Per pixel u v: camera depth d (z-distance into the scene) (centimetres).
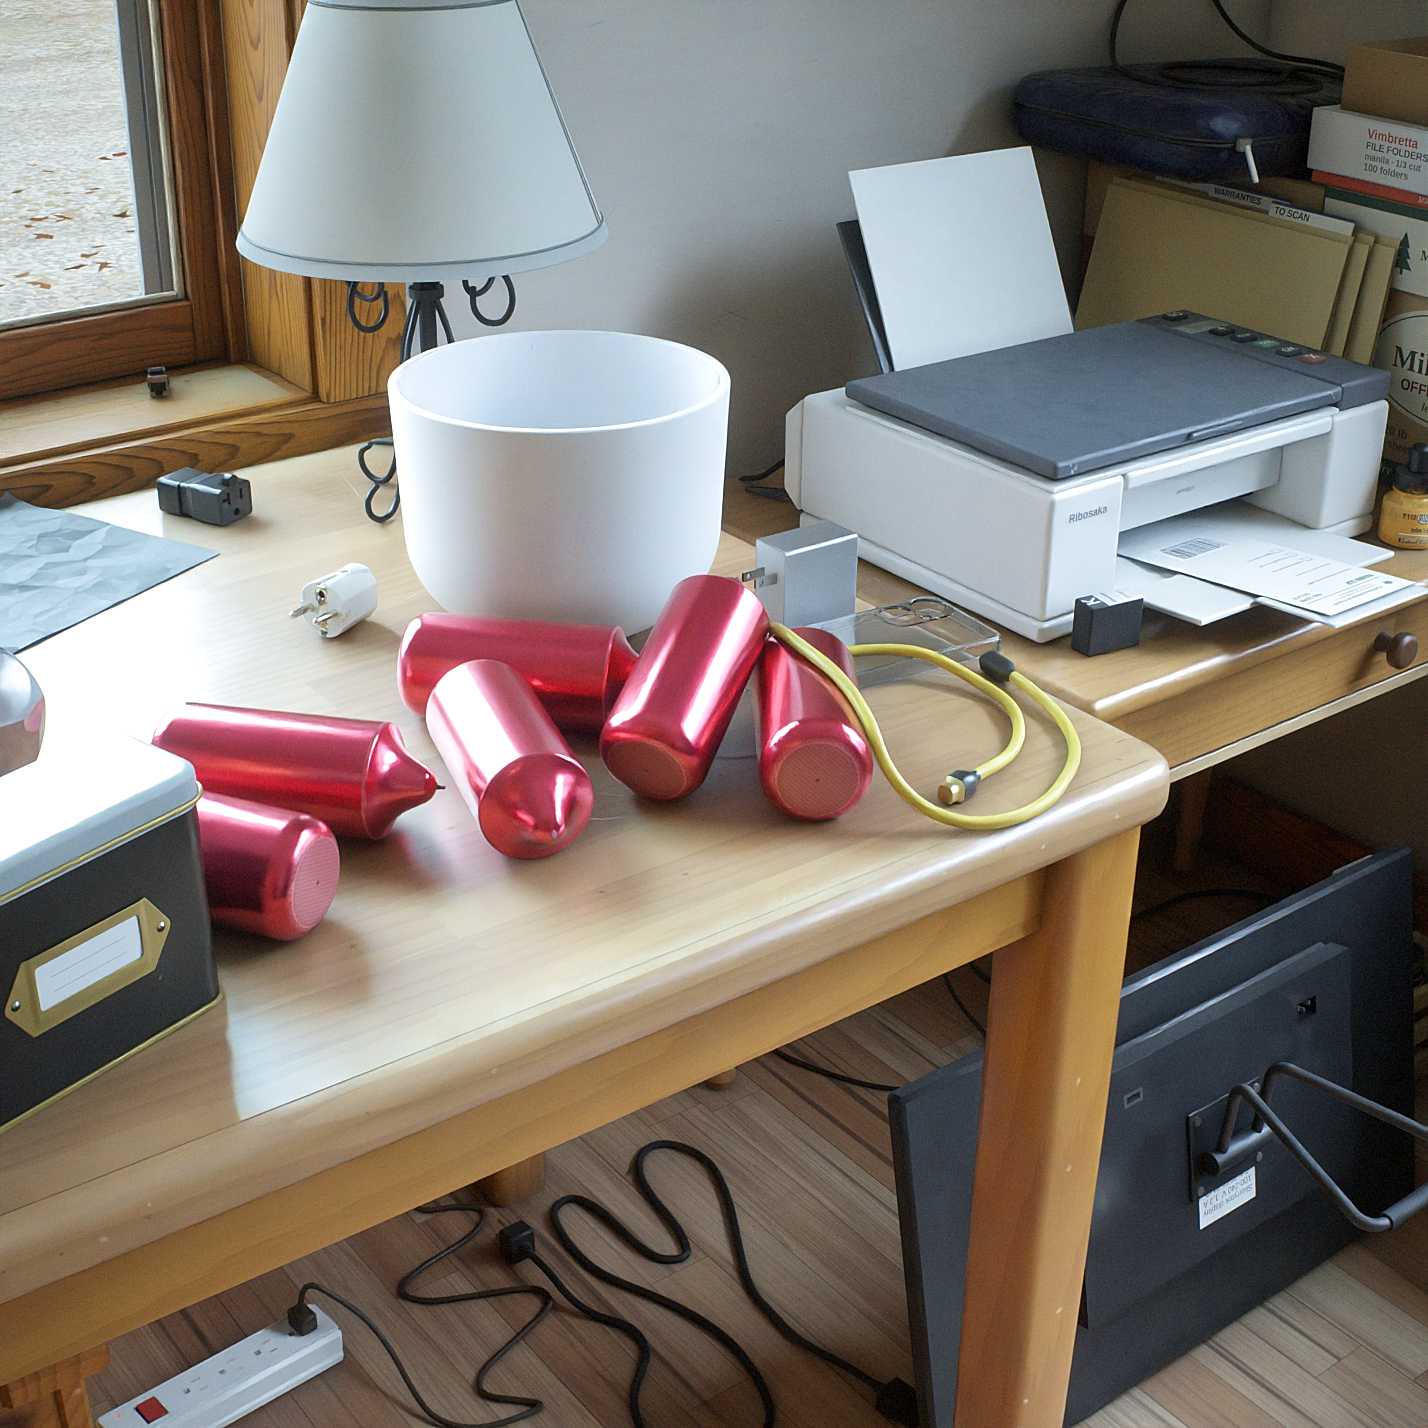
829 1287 181.6
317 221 129.3
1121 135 181.4
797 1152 198.8
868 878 101.3
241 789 101.7
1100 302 201.1
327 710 117.3
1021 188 180.9
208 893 93.2
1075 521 149.3
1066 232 206.9
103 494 151.8
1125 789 110.6
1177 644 153.4
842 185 186.8
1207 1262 172.8
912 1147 149.0
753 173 180.2
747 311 185.5
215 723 102.7
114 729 114.9
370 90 127.4
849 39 181.2
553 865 102.0
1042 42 195.5
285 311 161.4
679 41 170.4
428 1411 166.4
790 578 124.8
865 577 164.4
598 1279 182.3
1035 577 150.4
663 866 102.0
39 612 129.3
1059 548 149.3
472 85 128.4
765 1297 180.4
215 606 130.6
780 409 192.2
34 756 107.5
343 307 158.5
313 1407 167.7
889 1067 211.4
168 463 154.2
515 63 130.8
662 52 169.8
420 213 128.1
